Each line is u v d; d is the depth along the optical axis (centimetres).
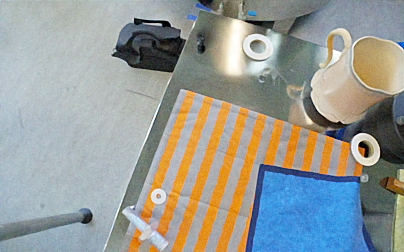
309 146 29.0
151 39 106.9
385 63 24.1
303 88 31.2
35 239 104.7
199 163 28.7
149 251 26.1
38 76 127.7
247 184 28.0
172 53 109.1
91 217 106.6
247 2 101.2
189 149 29.2
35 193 110.5
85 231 105.8
